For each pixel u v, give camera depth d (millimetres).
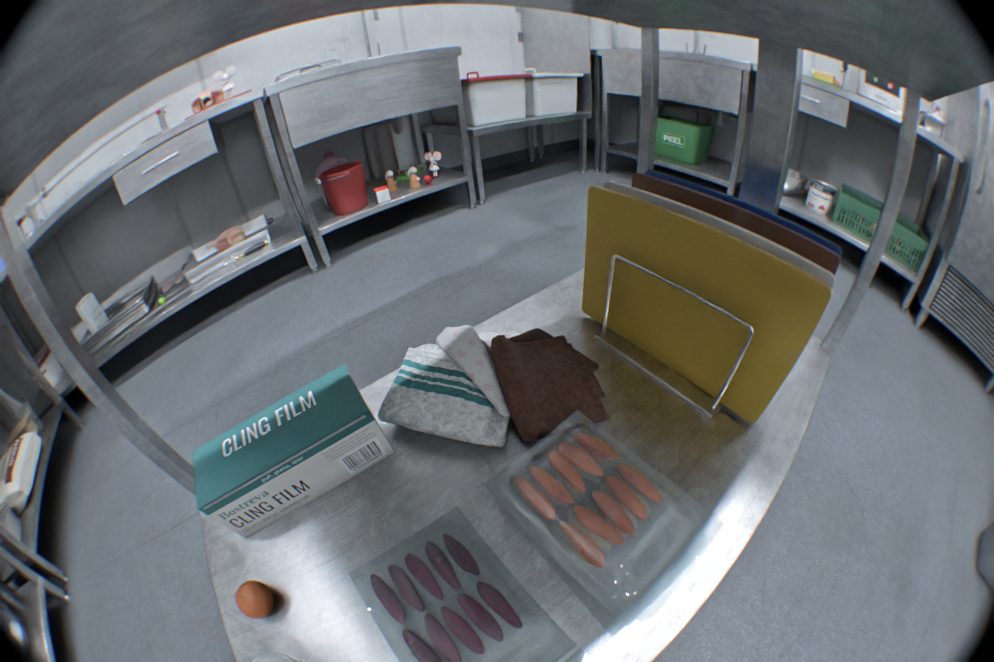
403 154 2048
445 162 2260
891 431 572
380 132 1874
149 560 506
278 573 399
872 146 990
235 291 1532
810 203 1293
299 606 363
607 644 315
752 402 494
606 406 599
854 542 417
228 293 1531
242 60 1126
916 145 700
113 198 1002
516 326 785
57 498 538
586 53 1713
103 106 166
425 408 556
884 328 873
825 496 530
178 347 1223
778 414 523
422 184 1722
